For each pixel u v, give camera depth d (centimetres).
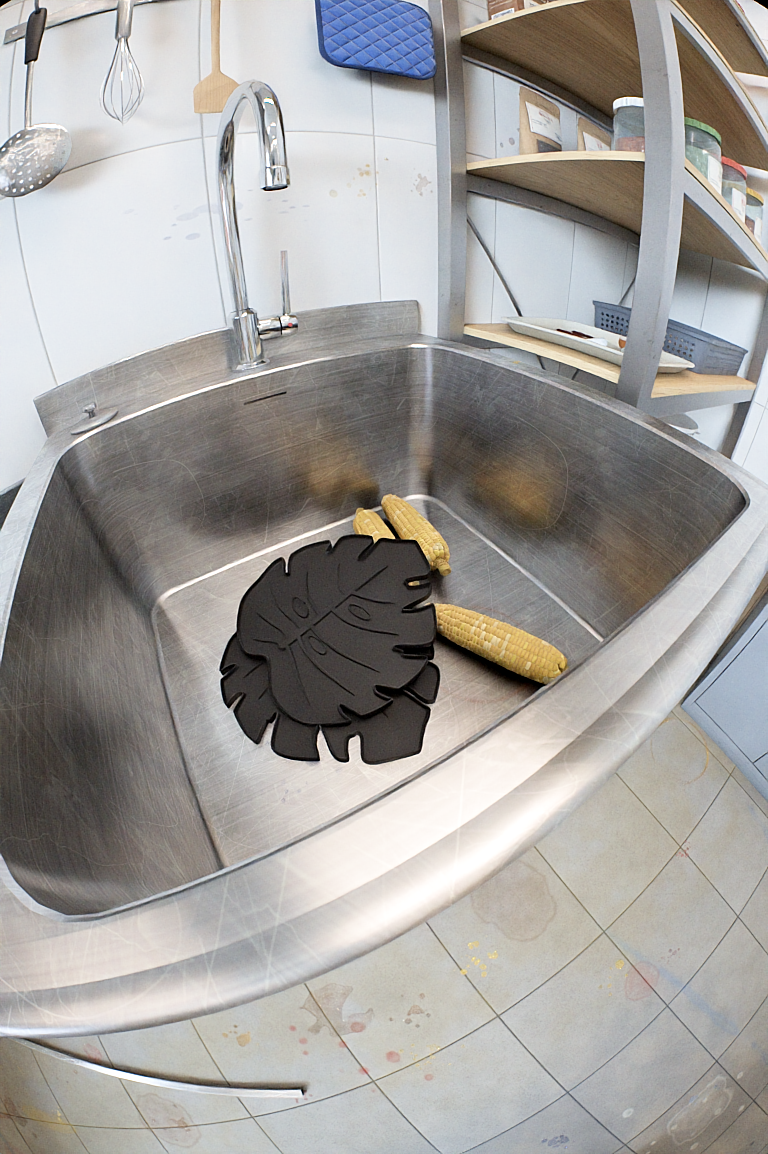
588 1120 23.5
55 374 35.5
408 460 63.8
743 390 57.6
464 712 40.5
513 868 73.9
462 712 40.5
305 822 32.9
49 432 38.5
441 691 42.4
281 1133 27.1
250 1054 42.9
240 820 32.8
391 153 34.9
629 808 79.7
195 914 8.0
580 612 48.1
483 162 35.0
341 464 58.1
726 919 52.2
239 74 17.2
